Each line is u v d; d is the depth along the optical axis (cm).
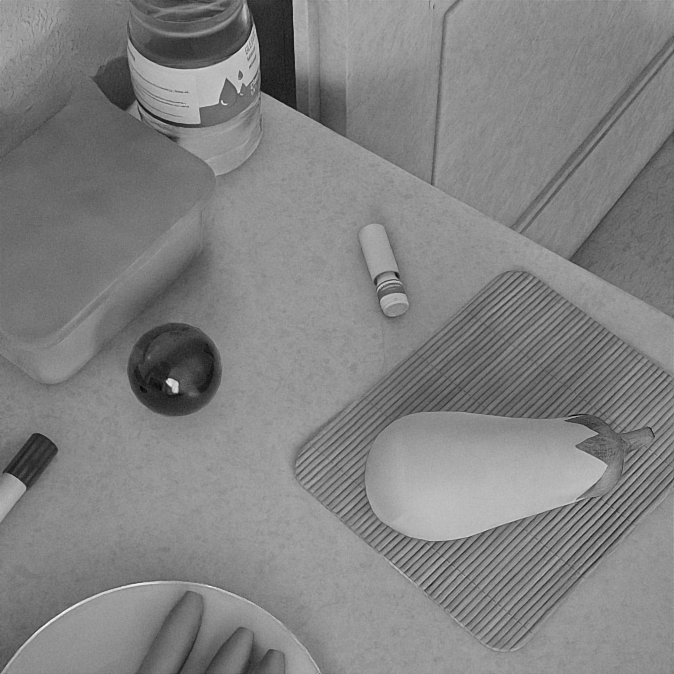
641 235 208.9
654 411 93.5
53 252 91.9
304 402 94.4
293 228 102.2
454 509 82.9
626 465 91.3
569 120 173.5
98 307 92.1
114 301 93.5
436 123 138.9
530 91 156.0
